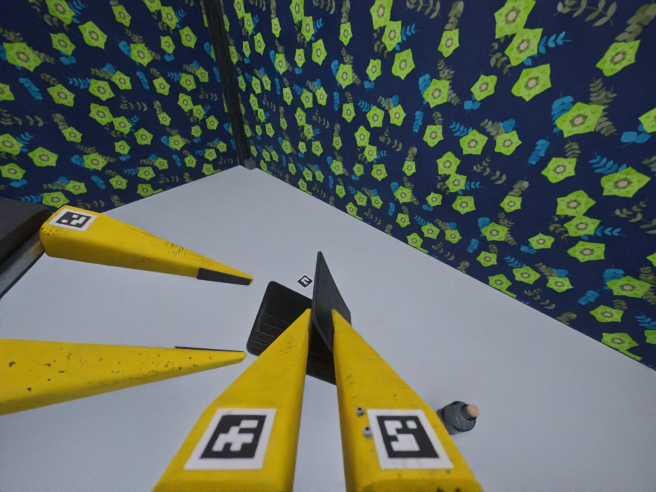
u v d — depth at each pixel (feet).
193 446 0.193
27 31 1.672
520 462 1.216
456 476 0.175
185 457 0.184
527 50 1.227
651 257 1.334
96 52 1.959
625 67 1.068
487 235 1.854
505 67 1.310
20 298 1.729
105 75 2.059
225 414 0.225
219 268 0.664
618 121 1.160
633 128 1.142
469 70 1.413
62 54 1.833
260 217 2.614
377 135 2.006
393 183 2.151
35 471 1.093
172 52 2.327
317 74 2.067
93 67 1.985
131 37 2.069
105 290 1.820
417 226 2.228
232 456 0.184
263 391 0.262
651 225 1.270
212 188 3.002
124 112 2.268
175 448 1.179
